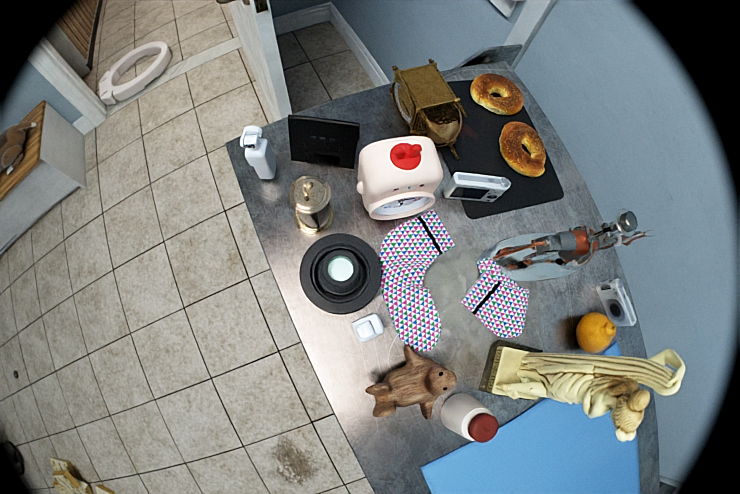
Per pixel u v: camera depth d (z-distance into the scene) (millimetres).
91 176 1453
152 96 1529
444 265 534
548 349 519
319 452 1309
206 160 1475
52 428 1242
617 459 485
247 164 549
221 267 1406
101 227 1415
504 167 559
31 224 1388
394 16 1040
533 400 506
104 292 1371
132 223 1422
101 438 1262
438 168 419
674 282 465
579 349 520
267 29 619
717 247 330
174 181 1456
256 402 1331
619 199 559
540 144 542
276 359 1360
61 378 1293
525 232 547
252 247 1422
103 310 1358
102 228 1415
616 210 580
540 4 453
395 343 515
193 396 1323
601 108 494
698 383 418
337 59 1577
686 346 454
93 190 1442
